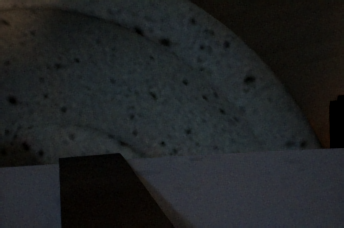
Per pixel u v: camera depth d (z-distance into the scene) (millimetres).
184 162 155
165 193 131
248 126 206
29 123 239
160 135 229
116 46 218
